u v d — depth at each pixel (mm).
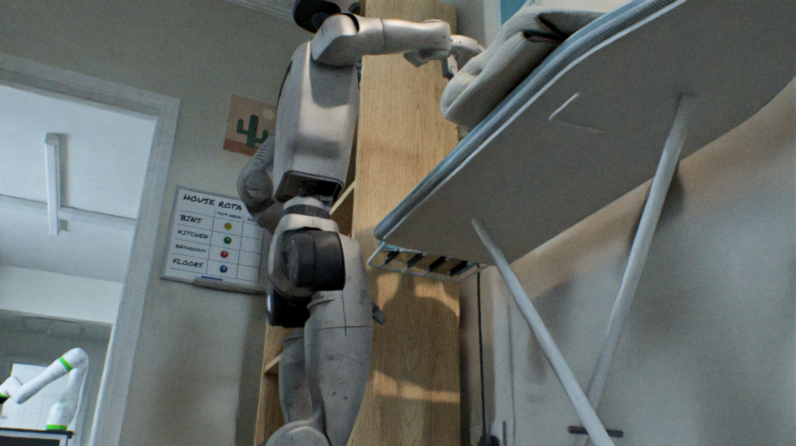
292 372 1231
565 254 1433
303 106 1236
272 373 2394
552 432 1362
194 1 3391
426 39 1290
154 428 2636
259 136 3282
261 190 1410
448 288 1783
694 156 1149
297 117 1227
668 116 988
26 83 2937
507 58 928
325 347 1028
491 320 1660
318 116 1240
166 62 3207
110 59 3091
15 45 2925
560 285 1428
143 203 2925
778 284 959
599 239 1339
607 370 991
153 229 2887
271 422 2333
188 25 3329
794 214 956
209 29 3372
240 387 2831
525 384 1478
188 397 2729
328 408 999
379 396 1595
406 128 1909
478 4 2077
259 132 3290
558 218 1306
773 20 803
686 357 1085
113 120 3968
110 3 3189
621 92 937
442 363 1697
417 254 1532
